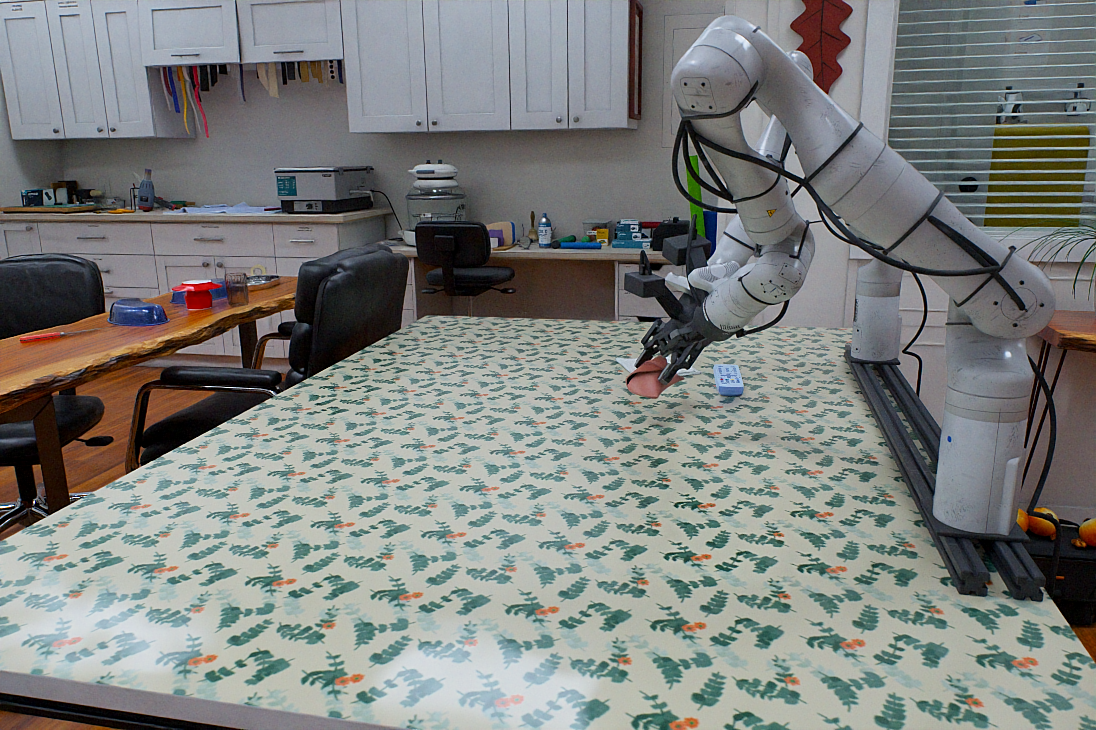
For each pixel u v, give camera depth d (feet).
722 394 5.655
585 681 2.648
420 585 3.248
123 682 2.675
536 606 3.088
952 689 2.585
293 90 16.407
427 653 2.807
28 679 2.735
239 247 15.214
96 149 17.726
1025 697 2.543
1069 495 8.789
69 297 9.202
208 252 15.384
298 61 15.108
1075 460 8.690
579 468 4.418
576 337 7.501
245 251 15.206
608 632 2.915
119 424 13.082
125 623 3.012
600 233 14.649
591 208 15.648
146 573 3.371
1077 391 8.522
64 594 3.217
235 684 2.657
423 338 7.545
